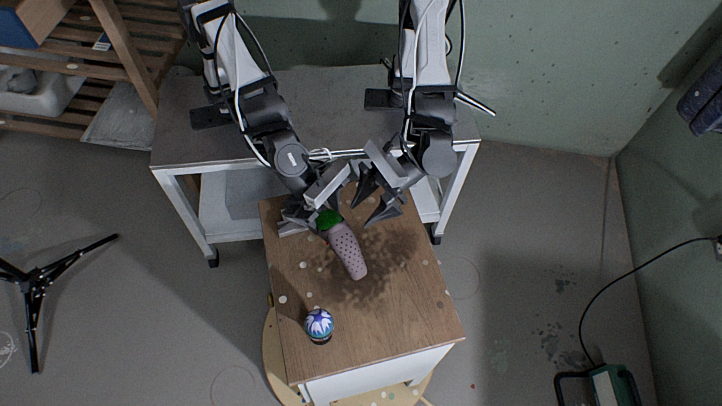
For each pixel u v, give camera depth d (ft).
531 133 6.242
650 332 4.967
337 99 4.079
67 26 6.006
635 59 4.991
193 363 4.769
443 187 6.052
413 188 4.778
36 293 5.045
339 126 3.908
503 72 5.443
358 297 3.017
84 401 4.547
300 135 3.843
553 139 6.269
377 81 4.216
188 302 5.120
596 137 6.098
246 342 4.899
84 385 4.627
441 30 2.575
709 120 4.081
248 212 4.783
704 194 4.460
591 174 6.230
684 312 4.483
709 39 4.649
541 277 5.392
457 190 4.551
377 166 2.401
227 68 2.420
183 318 5.021
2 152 6.179
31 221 5.622
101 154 6.203
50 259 5.357
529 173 6.213
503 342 4.968
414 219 3.350
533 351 4.924
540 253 5.562
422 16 2.337
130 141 5.385
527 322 5.095
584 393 4.707
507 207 5.908
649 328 4.996
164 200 5.834
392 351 2.834
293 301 2.991
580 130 6.038
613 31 4.753
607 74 5.218
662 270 4.927
